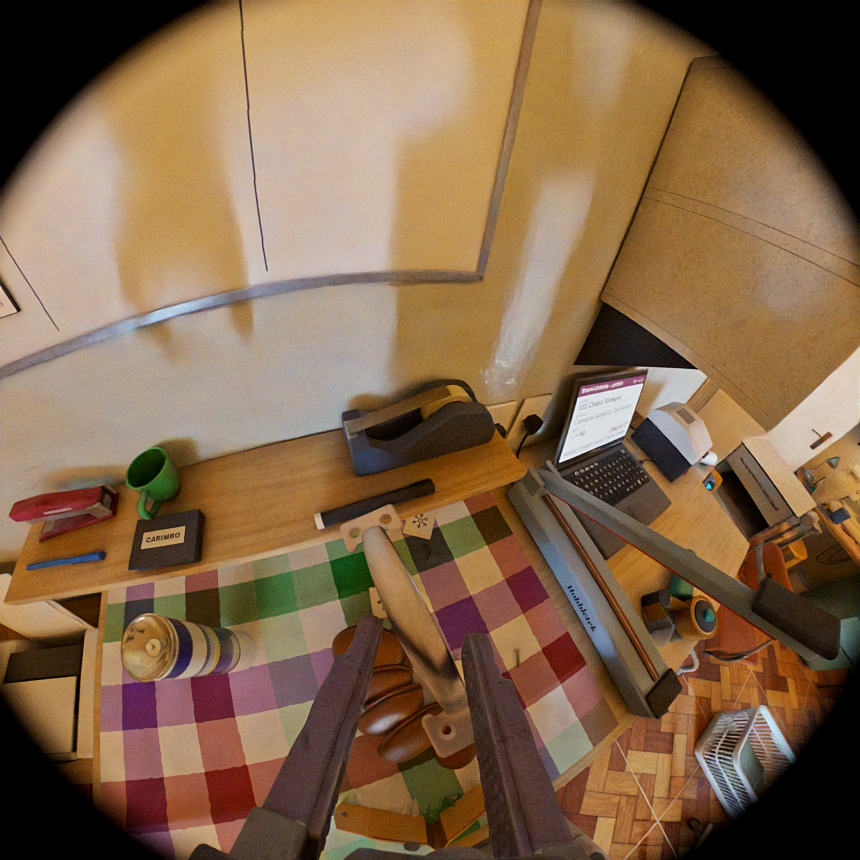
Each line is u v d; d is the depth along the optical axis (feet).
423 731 0.778
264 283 0.631
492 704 0.232
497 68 0.358
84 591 0.564
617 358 1.253
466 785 0.734
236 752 0.700
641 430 2.286
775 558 1.653
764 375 0.584
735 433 4.831
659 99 0.445
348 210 0.574
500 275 0.936
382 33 0.261
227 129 0.319
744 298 0.577
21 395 0.429
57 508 0.584
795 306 0.429
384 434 1.158
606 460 2.071
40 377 0.444
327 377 1.008
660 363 1.032
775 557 1.659
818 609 0.354
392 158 0.501
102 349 0.526
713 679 2.707
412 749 0.733
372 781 0.721
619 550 1.610
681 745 2.097
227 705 0.832
